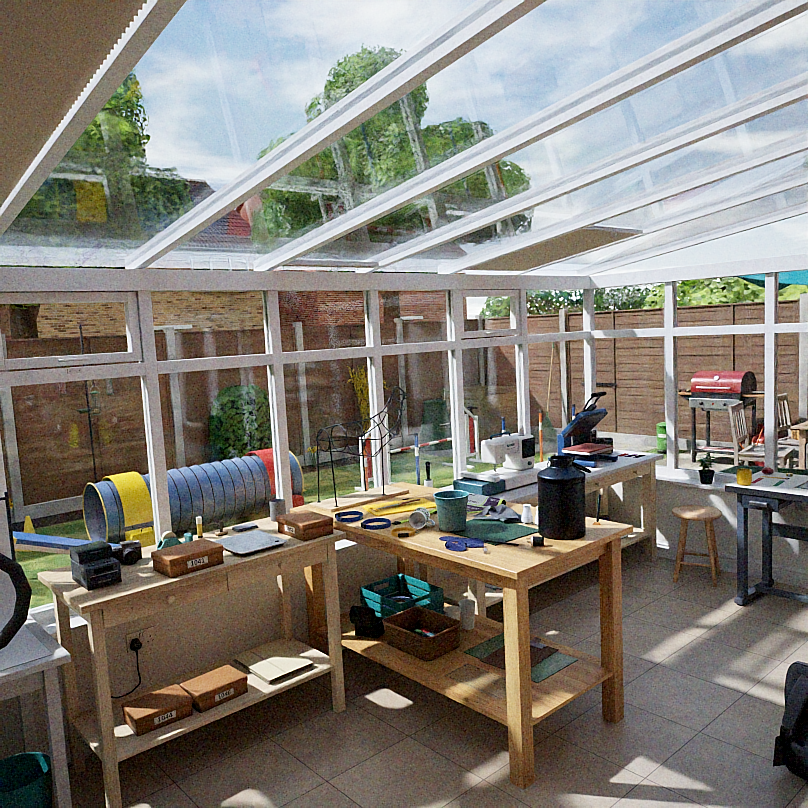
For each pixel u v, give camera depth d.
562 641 4.101
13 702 3.016
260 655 3.515
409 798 2.801
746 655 3.820
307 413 9.929
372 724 3.340
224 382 9.127
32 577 5.741
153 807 2.827
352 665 3.941
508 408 11.412
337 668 3.435
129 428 8.352
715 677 3.606
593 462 4.937
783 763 2.839
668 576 5.033
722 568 5.097
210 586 2.980
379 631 3.690
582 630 4.232
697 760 2.944
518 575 2.667
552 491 3.008
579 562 3.035
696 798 2.714
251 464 7.209
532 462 4.607
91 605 2.622
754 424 8.610
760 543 4.892
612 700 3.238
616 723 3.244
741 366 9.006
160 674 3.438
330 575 3.381
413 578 4.080
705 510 4.904
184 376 8.771
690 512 4.874
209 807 2.810
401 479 8.741
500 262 4.732
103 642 2.696
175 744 3.260
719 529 5.098
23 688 2.532
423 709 3.448
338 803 2.793
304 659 3.451
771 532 4.672
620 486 5.664
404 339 11.097
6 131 1.871
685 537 5.050
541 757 3.020
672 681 3.589
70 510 7.954
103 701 2.707
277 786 2.918
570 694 3.032
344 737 3.245
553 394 11.222
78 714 3.073
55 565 6.025
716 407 8.489
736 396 8.343
